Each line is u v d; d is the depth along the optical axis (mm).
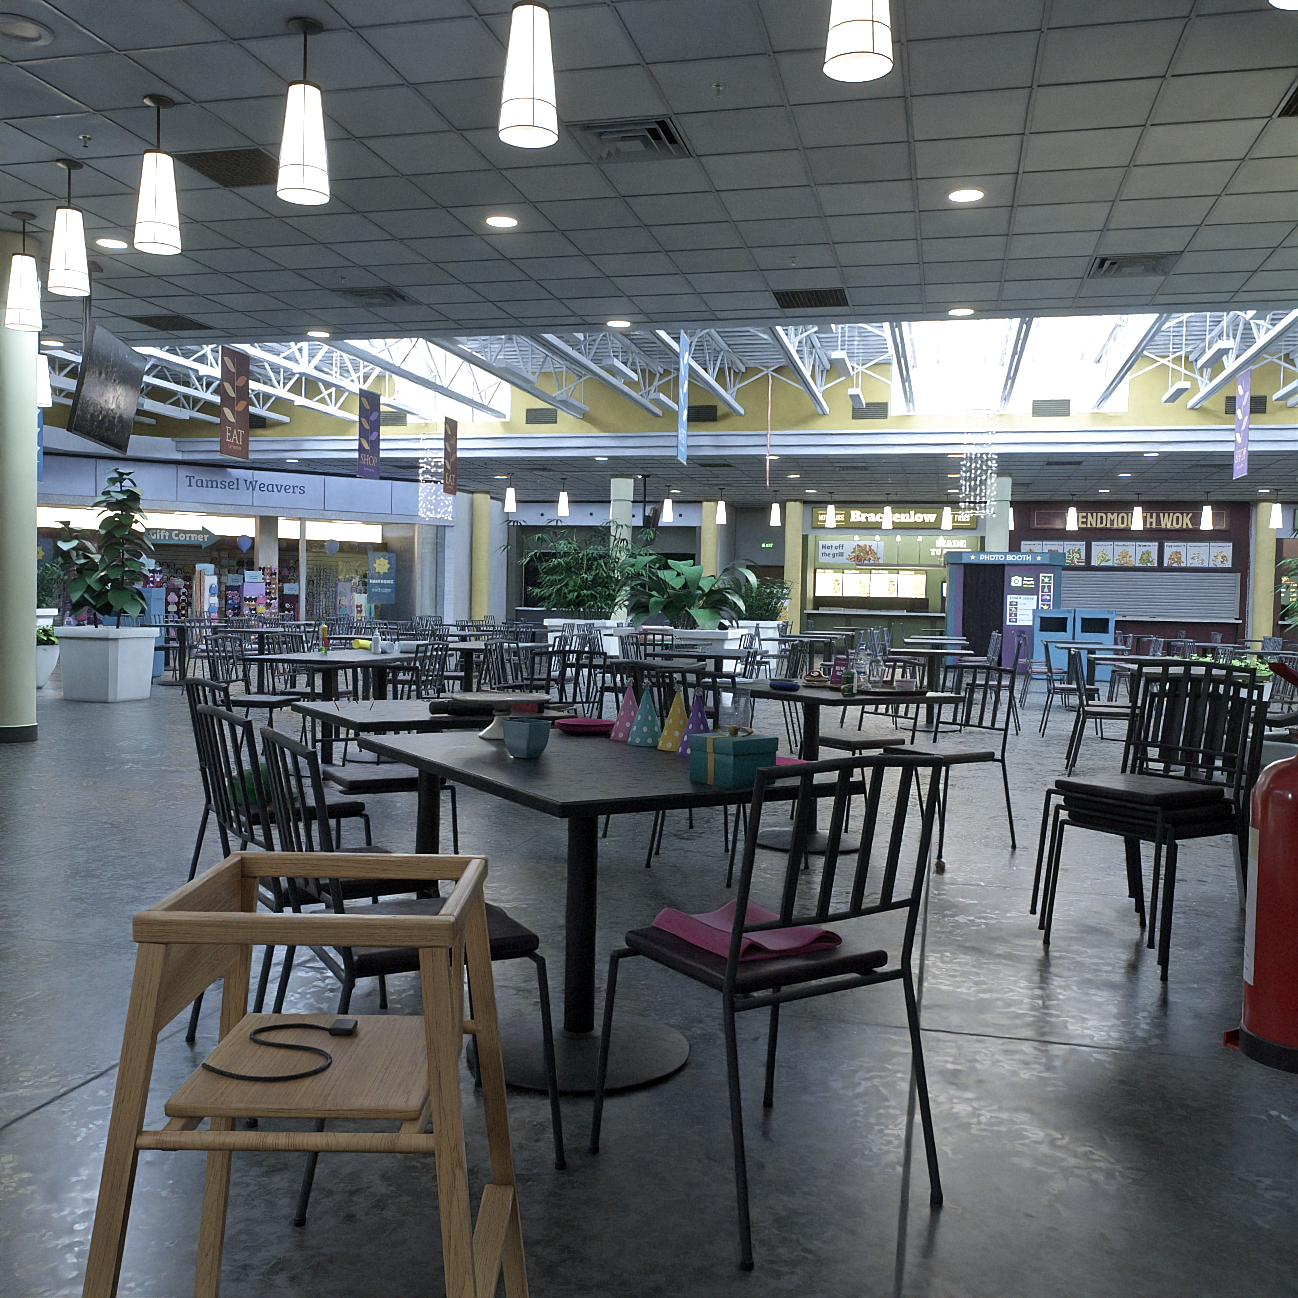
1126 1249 2158
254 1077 1551
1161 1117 2729
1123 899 4811
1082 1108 2769
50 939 3932
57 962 3690
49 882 4701
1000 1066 3014
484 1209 1801
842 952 2344
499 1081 1855
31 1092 2730
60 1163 2394
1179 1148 2572
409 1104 1491
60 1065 2889
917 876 2333
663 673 5139
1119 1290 2027
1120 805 3855
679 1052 3014
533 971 3705
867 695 5358
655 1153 2495
